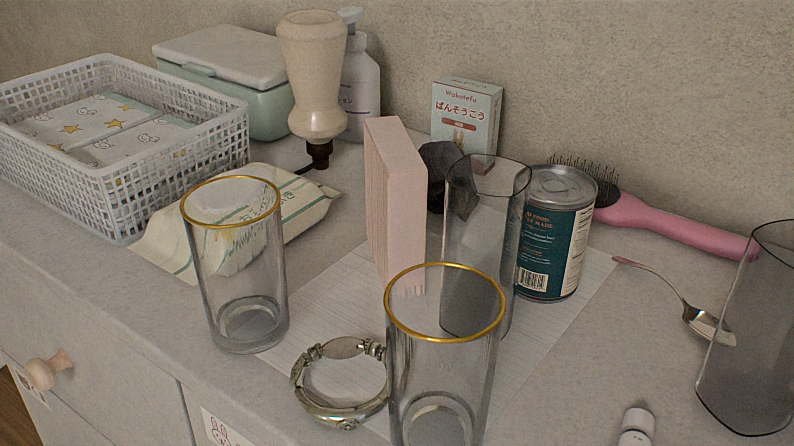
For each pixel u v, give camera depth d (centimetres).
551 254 53.2
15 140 64.8
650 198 70.0
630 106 66.8
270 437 45.8
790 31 55.5
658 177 68.4
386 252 53.9
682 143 65.3
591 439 44.7
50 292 62.1
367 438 44.6
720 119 62.1
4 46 147.6
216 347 51.8
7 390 148.8
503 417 46.2
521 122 75.4
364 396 47.6
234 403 47.2
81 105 77.9
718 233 62.3
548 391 48.2
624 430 43.9
